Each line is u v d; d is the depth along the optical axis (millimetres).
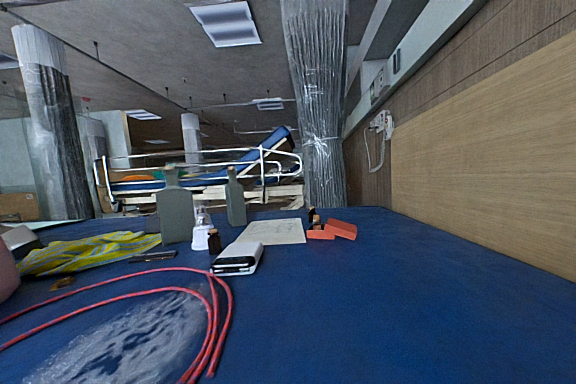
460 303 181
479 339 143
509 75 328
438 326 157
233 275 266
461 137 436
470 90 406
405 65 798
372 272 250
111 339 164
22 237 372
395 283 222
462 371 121
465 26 547
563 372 117
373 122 1275
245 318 182
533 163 301
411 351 137
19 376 135
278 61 2668
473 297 188
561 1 347
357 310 183
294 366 132
